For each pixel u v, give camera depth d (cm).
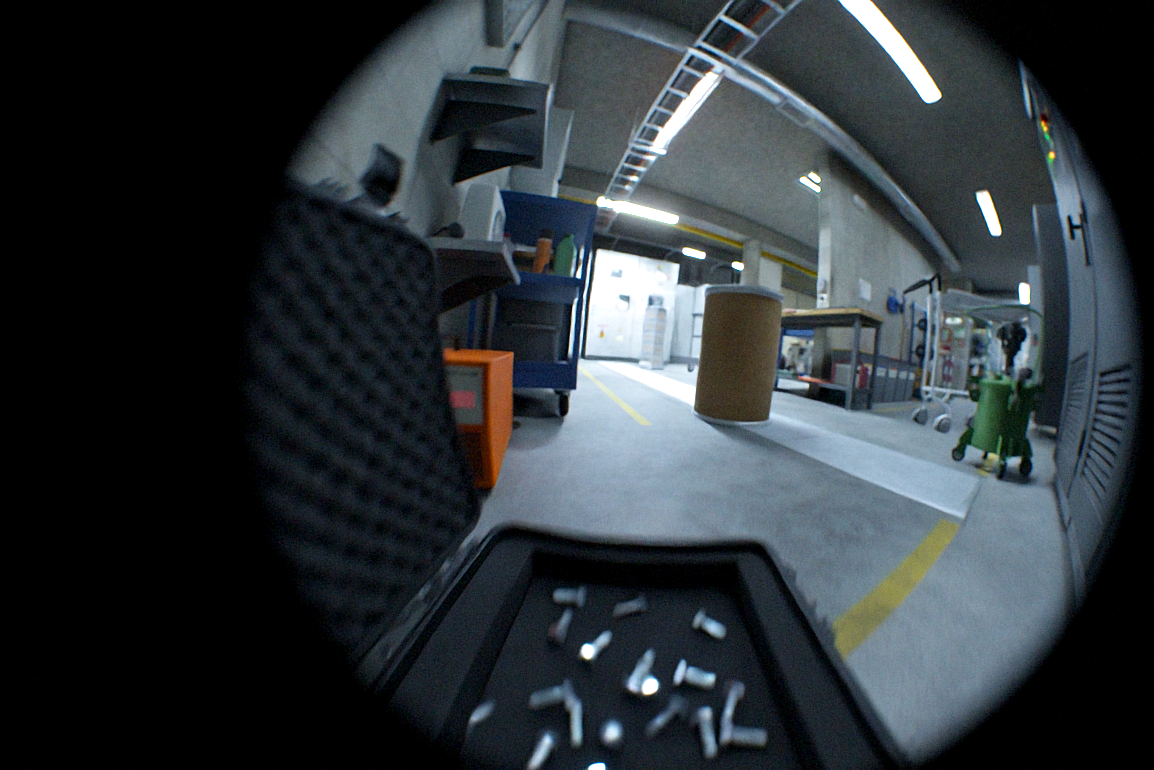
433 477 23.3
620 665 18.7
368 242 15.8
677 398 195.3
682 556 31.8
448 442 26.8
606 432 104.1
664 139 242.1
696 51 119.3
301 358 9.7
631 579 30.4
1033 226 218.4
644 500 59.2
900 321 358.3
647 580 30.7
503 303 216.7
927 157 207.7
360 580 10.4
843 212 272.6
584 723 12.2
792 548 45.0
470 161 68.2
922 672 16.7
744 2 80.6
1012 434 69.0
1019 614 18.3
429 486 22.1
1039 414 129.9
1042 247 119.9
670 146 291.0
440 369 26.9
